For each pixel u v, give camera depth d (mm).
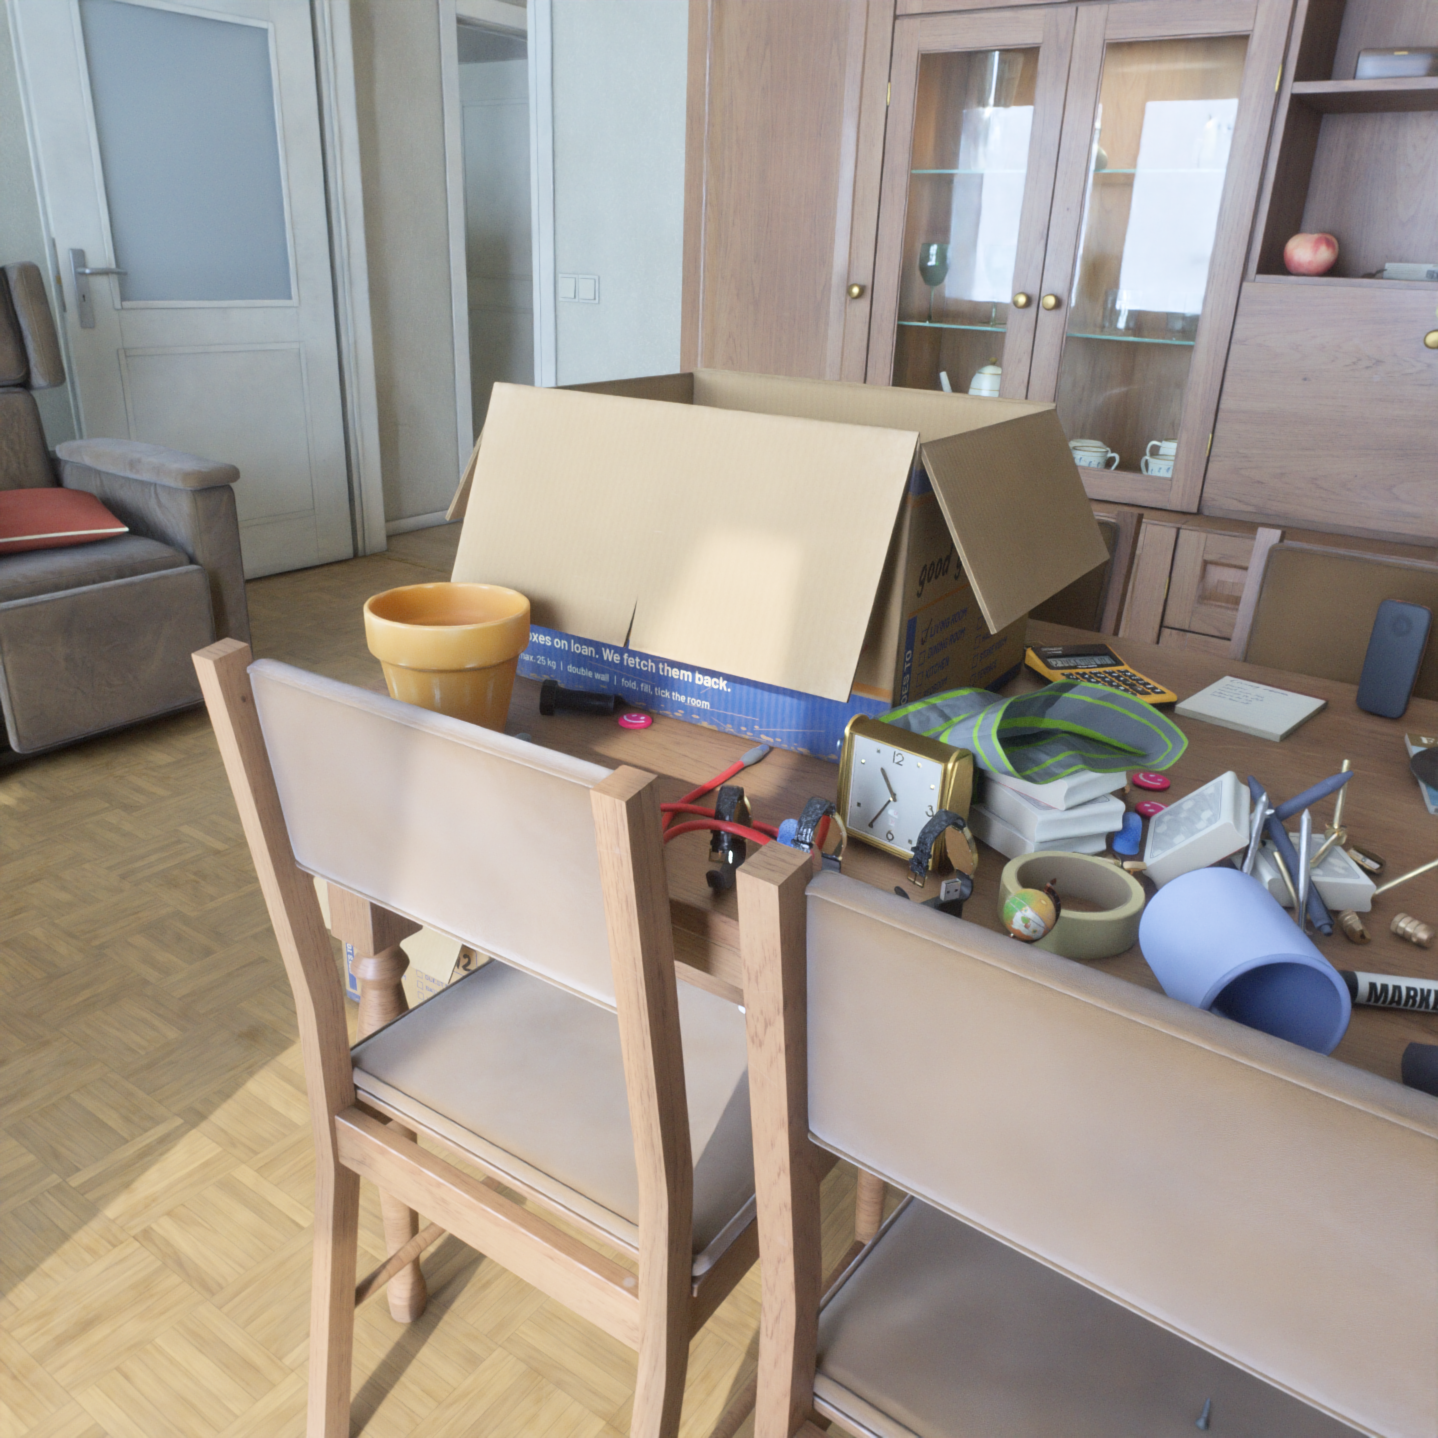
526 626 1026
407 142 4609
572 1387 1303
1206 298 2320
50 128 3387
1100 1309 871
